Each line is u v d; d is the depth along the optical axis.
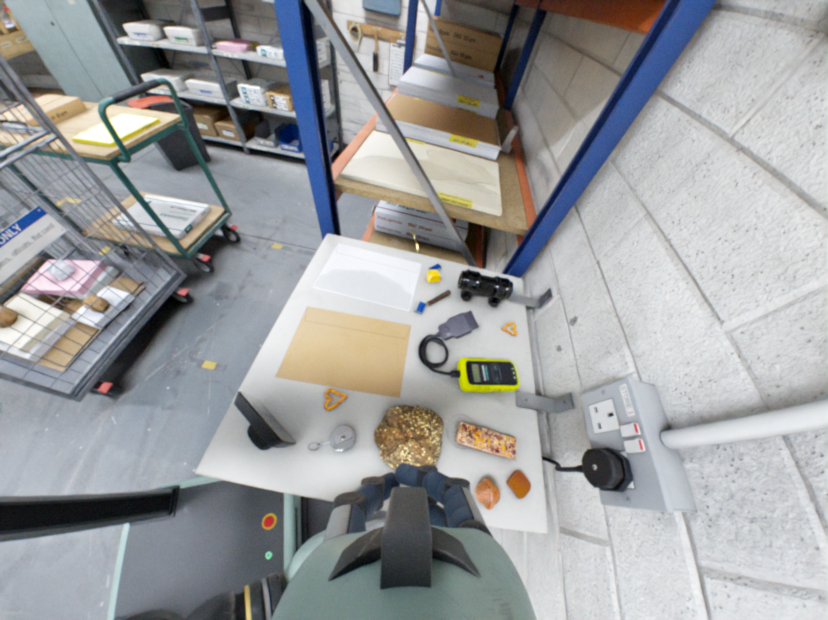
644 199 0.361
